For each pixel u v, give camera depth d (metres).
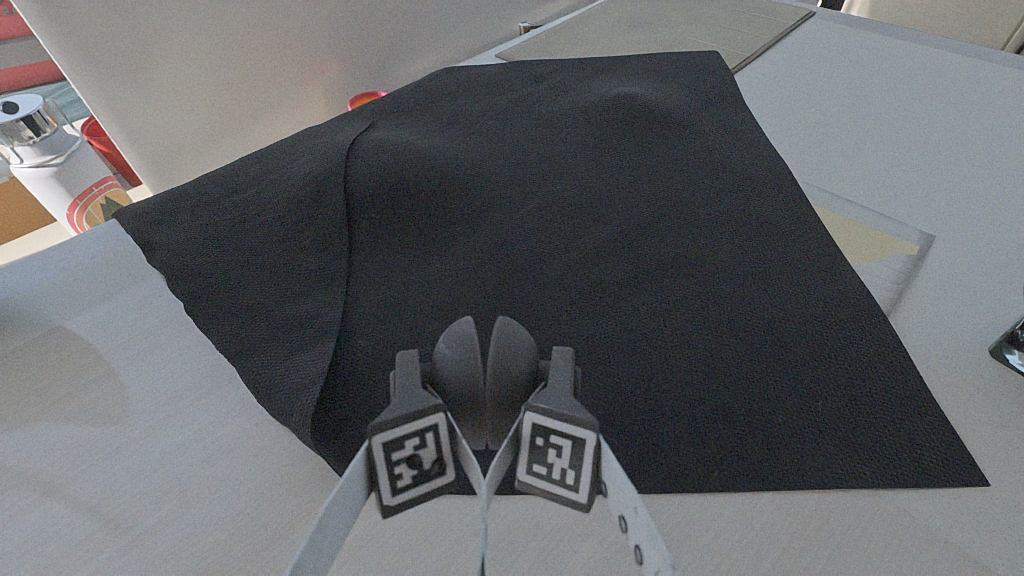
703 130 0.394
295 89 0.823
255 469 0.227
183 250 0.309
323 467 0.227
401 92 0.455
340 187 0.330
